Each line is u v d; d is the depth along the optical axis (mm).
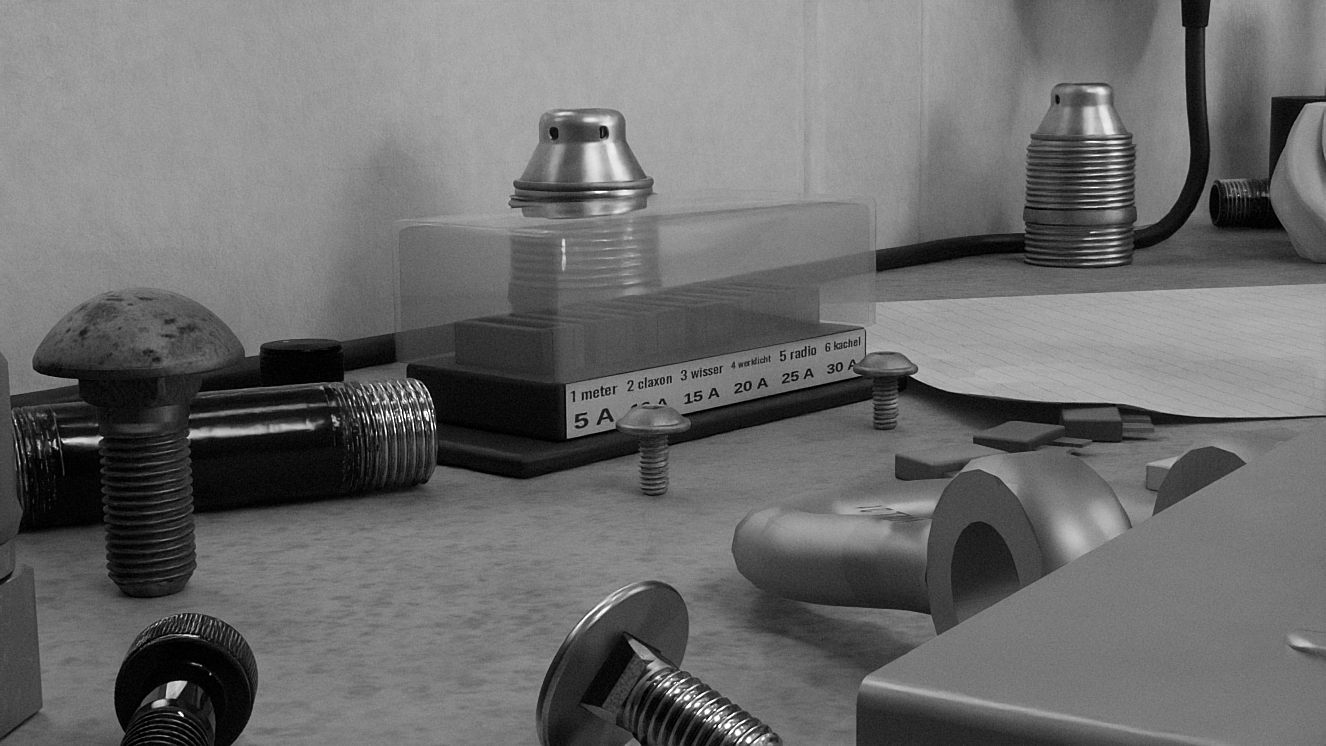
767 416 455
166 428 314
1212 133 974
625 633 234
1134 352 548
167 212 506
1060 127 749
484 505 380
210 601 317
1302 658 100
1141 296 664
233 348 314
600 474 406
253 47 522
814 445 432
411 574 332
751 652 287
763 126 695
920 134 775
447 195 581
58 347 306
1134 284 701
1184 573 116
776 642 292
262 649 292
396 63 561
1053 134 750
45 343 310
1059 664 100
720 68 673
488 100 590
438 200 578
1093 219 746
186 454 319
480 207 592
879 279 724
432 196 576
